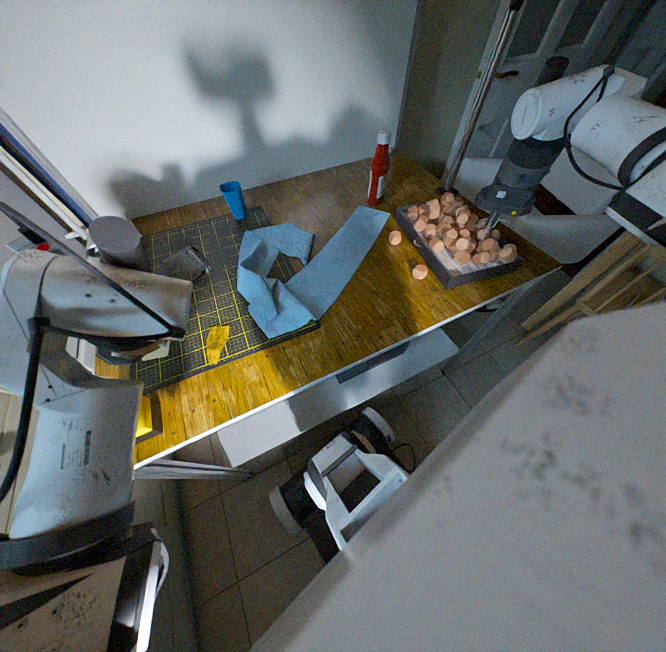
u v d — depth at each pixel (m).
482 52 1.198
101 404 0.197
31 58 0.546
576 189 1.158
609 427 0.052
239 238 0.782
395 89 0.914
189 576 0.967
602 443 0.051
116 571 0.188
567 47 1.217
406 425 1.255
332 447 0.634
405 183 0.948
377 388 1.128
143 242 0.781
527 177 0.473
